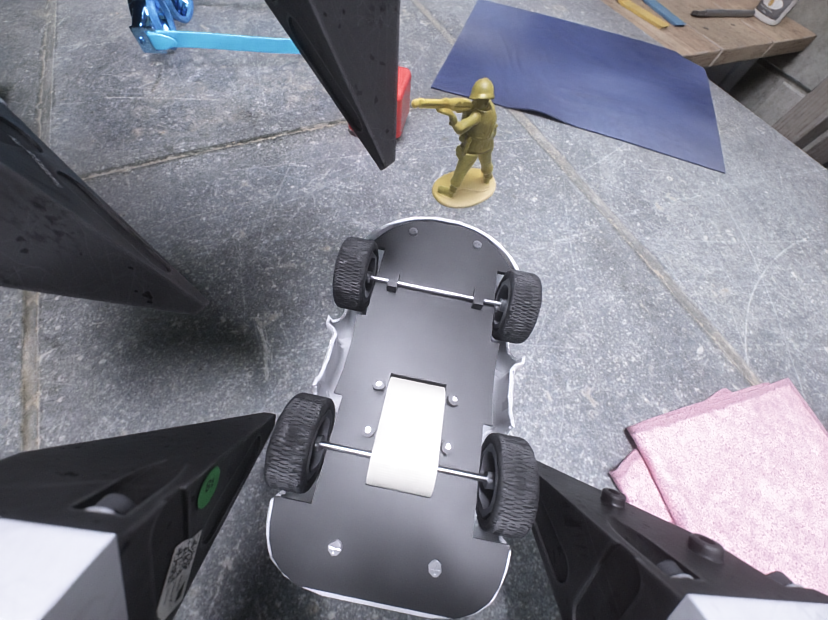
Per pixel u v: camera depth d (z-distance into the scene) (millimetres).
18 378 163
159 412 162
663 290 222
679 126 311
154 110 261
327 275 205
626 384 190
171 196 223
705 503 156
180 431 76
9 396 159
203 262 202
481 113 184
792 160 306
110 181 225
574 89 322
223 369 174
